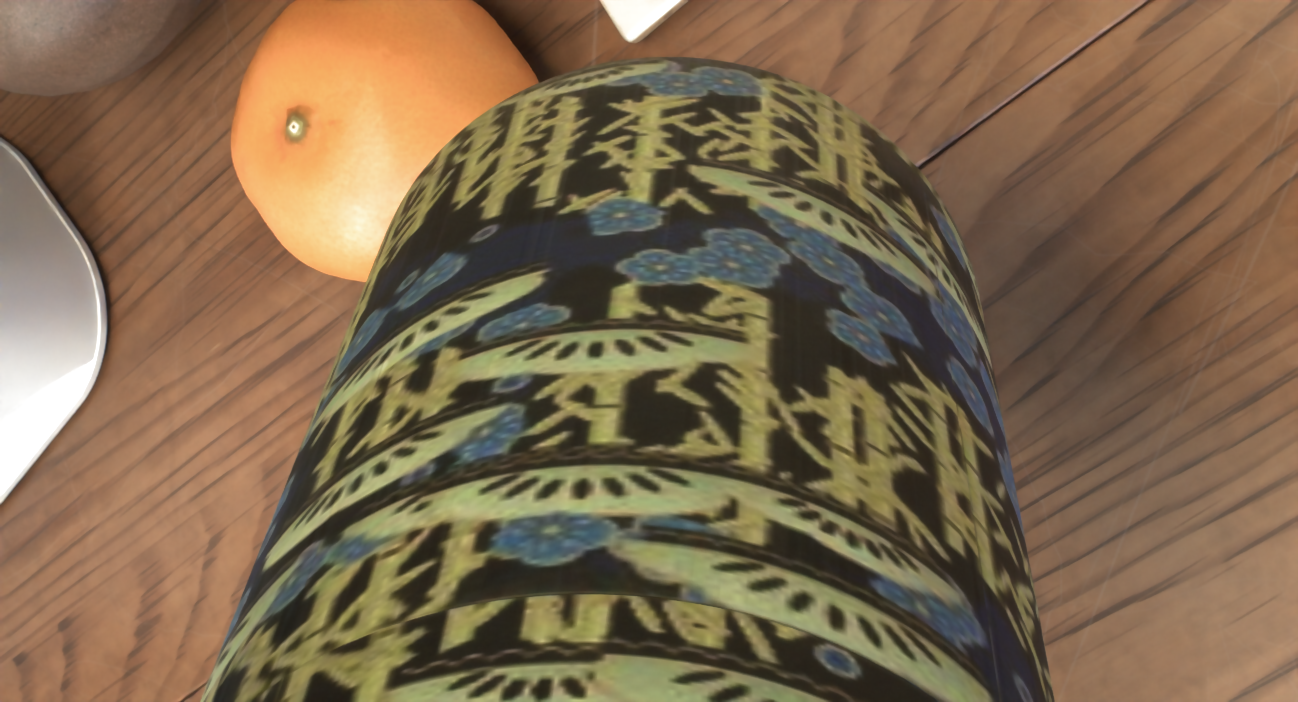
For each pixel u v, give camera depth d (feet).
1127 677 1.304
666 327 0.643
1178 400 1.277
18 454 1.689
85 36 1.459
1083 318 1.300
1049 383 1.313
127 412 1.652
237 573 1.614
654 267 0.680
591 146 0.778
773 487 0.572
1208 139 1.257
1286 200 1.239
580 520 0.545
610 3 1.413
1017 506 0.723
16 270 1.581
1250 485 1.261
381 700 0.492
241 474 1.605
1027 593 0.654
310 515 0.618
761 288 0.678
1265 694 1.266
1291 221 1.238
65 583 1.696
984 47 1.315
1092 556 1.309
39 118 1.671
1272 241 1.244
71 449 1.681
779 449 0.591
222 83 1.585
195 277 1.611
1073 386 1.306
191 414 1.623
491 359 0.639
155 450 1.642
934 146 1.335
